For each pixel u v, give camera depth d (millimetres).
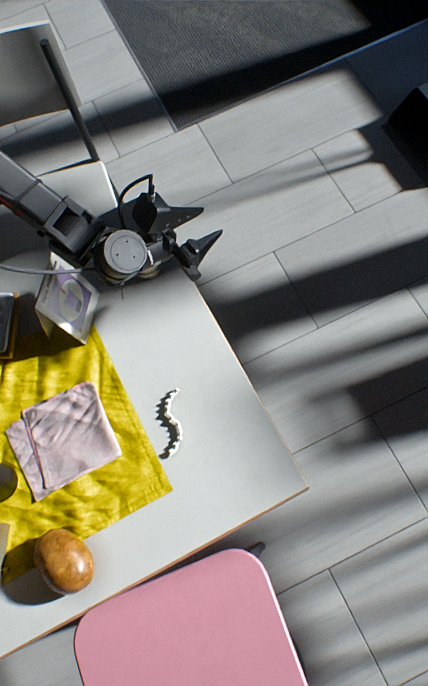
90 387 1015
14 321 1046
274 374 1776
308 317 1837
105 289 1096
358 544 1571
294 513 1617
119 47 2364
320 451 1675
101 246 826
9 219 1529
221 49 2307
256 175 2062
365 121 2106
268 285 1893
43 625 885
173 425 984
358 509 1605
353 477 1639
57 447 983
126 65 2323
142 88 2268
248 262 1933
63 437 989
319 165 2052
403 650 1467
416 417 1686
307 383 1756
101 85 2295
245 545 1598
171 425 985
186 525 920
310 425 1706
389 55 2212
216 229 1993
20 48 1305
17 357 1059
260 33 2320
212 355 1026
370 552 1561
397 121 2088
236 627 1114
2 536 922
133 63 2323
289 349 1802
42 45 1275
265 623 1112
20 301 1104
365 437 1678
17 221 1524
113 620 1139
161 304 1073
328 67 2219
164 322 1059
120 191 2092
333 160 2054
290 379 1765
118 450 970
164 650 1111
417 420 1682
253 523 1618
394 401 1710
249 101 2192
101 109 2248
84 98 2277
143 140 2170
